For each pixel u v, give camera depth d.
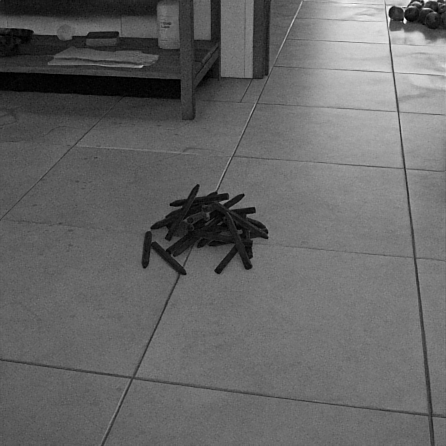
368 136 1.773
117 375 0.970
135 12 2.203
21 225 1.361
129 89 2.143
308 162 1.626
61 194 1.483
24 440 0.857
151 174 1.571
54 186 1.519
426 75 2.263
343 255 1.251
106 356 1.004
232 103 2.011
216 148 1.706
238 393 0.934
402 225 1.350
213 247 1.280
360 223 1.358
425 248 1.271
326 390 0.937
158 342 1.032
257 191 1.489
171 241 1.301
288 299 1.130
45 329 1.062
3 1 2.270
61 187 1.515
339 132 1.799
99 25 2.246
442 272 1.197
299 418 0.891
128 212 1.407
